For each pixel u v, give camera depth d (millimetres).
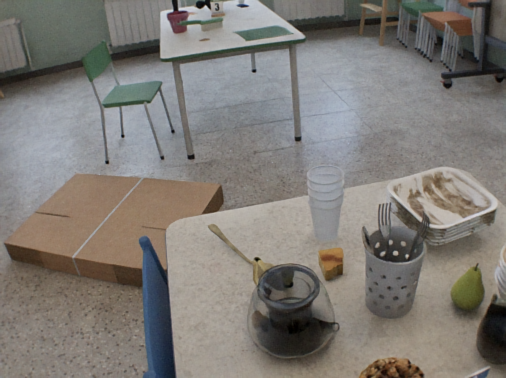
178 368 754
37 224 2146
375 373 696
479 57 3401
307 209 1124
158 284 985
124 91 2850
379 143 2764
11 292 1882
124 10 4677
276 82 3830
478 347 694
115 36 4794
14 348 1600
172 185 2349
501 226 989
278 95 3570
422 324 785
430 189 1054
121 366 1526
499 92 3341
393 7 5344
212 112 3396
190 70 4351
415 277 763
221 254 1009
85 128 3396
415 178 1052
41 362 1542
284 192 2397
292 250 999
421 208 1002
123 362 1541
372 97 3392
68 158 2983
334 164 2596
